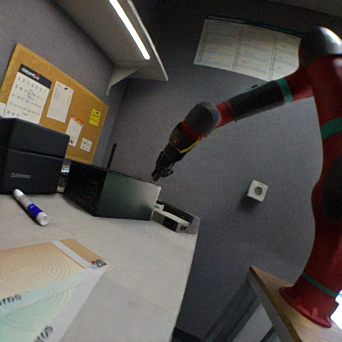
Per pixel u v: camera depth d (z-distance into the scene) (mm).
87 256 197
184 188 926
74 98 687
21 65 430
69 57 564
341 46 149
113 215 369
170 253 282
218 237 886
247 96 455
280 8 435
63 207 344
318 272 342
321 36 169
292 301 378
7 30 332
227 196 835
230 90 717
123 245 257
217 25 631
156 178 708
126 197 369
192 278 979
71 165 418
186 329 1035
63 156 386
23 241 184
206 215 898
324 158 248
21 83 468
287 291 426
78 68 629
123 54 668
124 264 206
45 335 94
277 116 641
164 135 920
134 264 213
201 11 639
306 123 575
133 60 701
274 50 541
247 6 514
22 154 302
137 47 588
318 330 278
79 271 167
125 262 212
